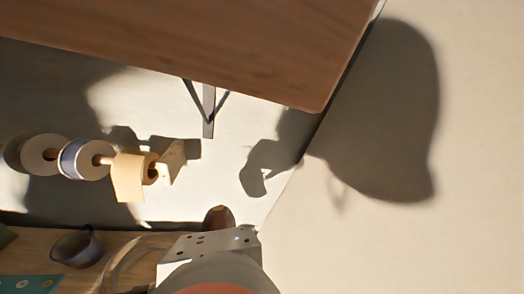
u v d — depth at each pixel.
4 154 0.157
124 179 0.208
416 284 0.110
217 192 0.404
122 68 0.190
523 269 0.063
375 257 0.147
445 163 0.106
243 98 0.243
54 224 0.401
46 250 0.344
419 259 0.112
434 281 0.100
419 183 0.121
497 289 0.070
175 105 0.234
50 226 0.405
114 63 0.185
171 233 0.480
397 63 0.151
